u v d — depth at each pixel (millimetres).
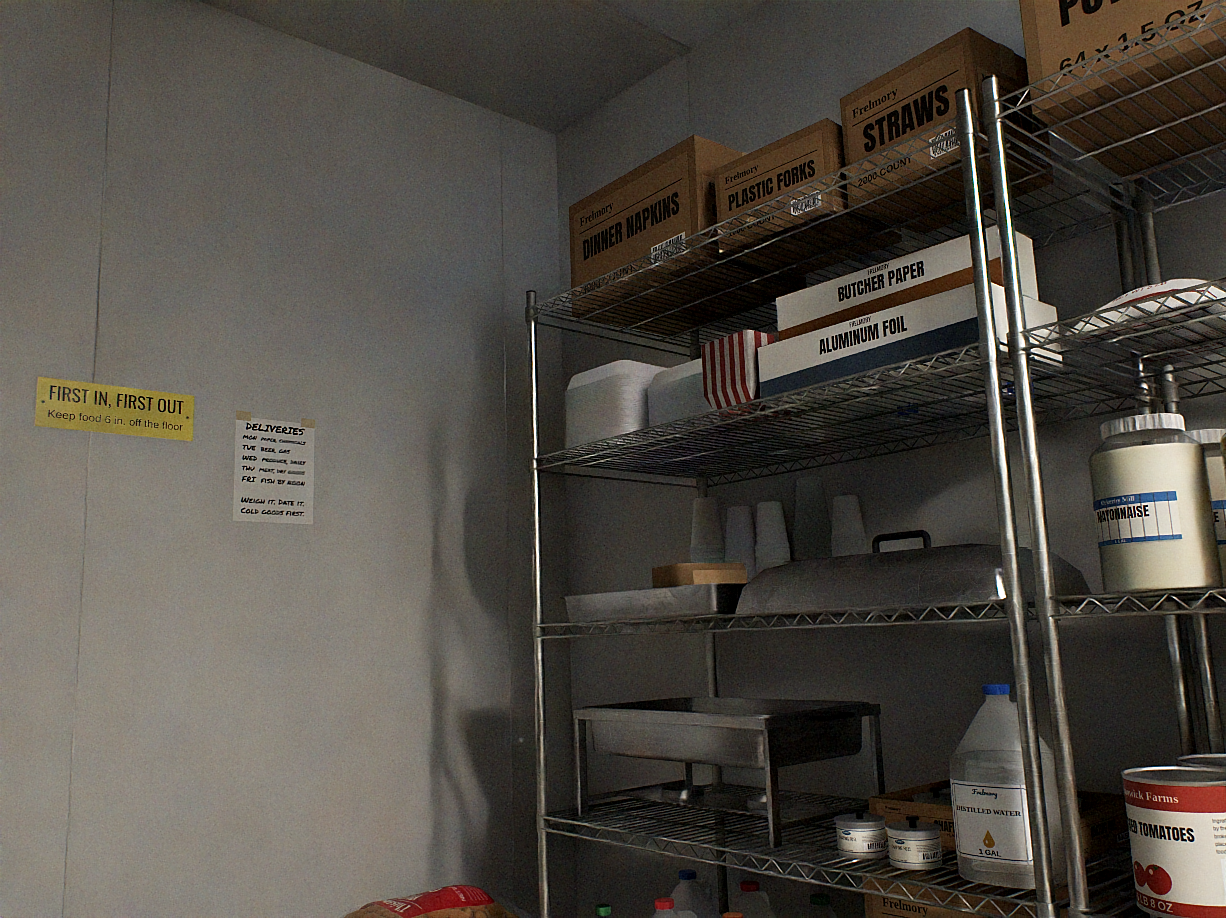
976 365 1718
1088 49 1593
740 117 2928
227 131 2796
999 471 1539
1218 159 1948
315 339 2874
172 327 2614
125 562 2453
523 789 3101
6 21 2464
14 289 2384
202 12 2802
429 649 2962
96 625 2389
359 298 2988
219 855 2491
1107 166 1852
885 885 1856
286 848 2601
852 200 1996
